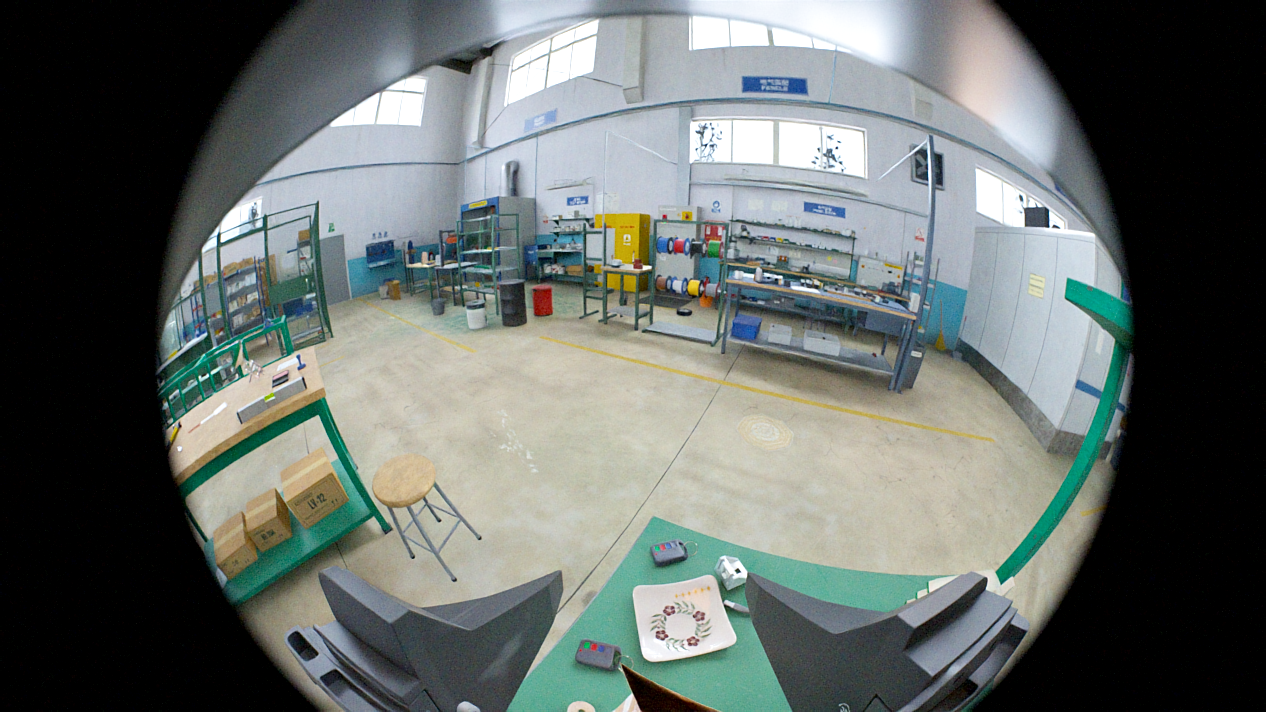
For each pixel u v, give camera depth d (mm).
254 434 392
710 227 5610
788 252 5037
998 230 2231
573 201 6864
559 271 6924
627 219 5842
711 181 5249
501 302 3982
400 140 6213
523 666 50
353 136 4646
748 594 83
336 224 5281
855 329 4255
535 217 7448
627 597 330
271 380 637
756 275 2978
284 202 3339
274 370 716
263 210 2703
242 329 2159
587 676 209
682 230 5585
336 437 781
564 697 174
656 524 461
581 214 6645
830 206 4439
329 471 831
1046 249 1099
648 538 433
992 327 2578
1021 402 1640
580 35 5034
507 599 61
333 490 826
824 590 305
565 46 5520
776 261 4918
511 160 7165
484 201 6592
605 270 4015
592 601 321
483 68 6507
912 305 2255
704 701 174
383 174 6185
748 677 200
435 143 7423
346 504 877
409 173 7019
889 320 2527
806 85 3742
